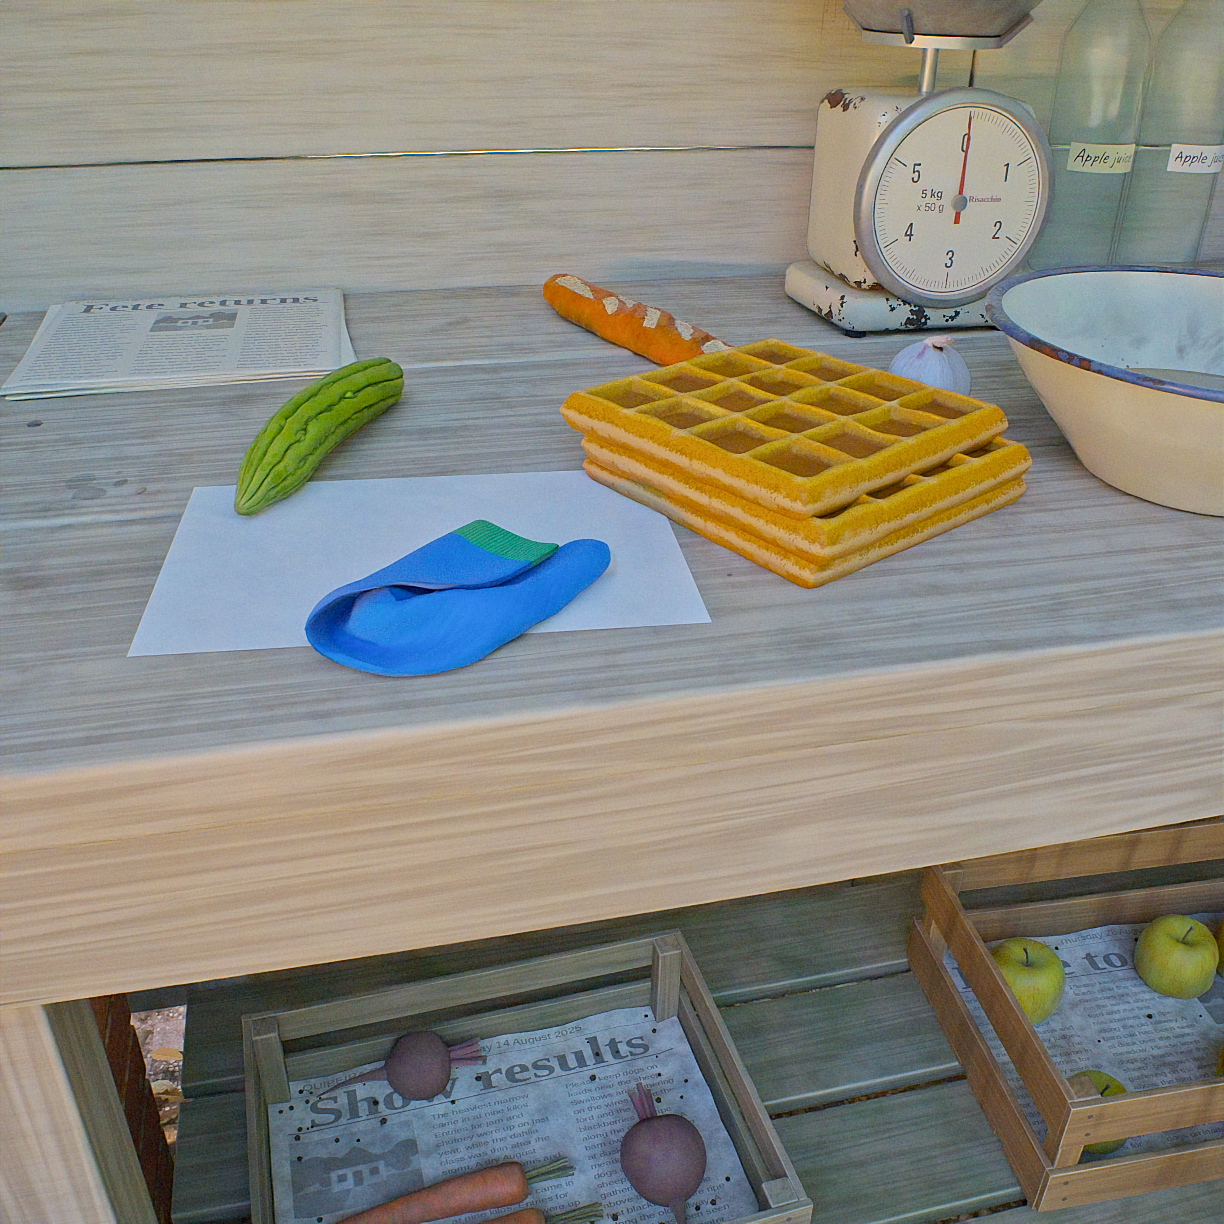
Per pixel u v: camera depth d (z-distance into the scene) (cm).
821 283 88.9
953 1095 107.1
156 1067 133.3
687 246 101.0
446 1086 106.2
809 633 49.5
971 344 86.3
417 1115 103.5
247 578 52.6
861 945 123.5
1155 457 57.6
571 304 87.1
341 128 90.2
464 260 97.2
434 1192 94.3
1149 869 134.3
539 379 77.4
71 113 85.2
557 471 63.8
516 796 46.2
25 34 82.0
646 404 59.2
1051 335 69.8
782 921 126.4
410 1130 102.2
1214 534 58.7
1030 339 58.0
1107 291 72.0
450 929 48.8
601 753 45.6
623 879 49.7
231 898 45.4
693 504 56.5
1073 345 70.6
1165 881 132.5
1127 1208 97.1
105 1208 54.9
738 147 99.4
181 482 62.0
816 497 51.4
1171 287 72.2
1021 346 60.4
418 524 57.8
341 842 45.3
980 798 52.5
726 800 48.9
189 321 85.7
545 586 49.4
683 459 55.5
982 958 103.9
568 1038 111.1
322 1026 103.7
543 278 99.4
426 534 56.8
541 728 44.3
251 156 89.6
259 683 45.4
